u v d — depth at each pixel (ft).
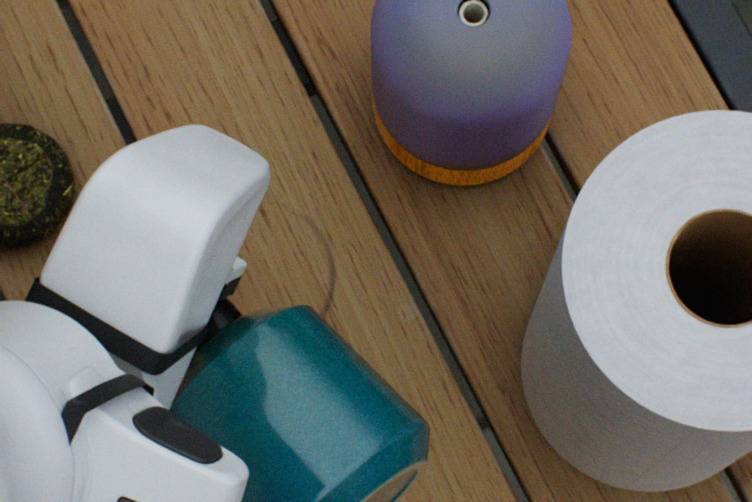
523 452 3.099
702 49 3.248
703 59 3.259
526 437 3.104
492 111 2.798
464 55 2.761
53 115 3.225
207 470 2.143
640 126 3.218
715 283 2.756
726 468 3.118
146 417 2.170
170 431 2.185
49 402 2.092
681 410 2.353
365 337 3.143
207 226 2.289
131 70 3.243
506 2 2.776
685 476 2.868
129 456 2.139
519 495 5.470
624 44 3.249
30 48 3.250
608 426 2.610
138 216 2.300
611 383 2.370
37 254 3.173
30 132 3.159
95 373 2.175
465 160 3.010
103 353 2.231
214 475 2.143
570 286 2.387
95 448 2.138
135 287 2.316
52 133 3.218
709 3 3.263
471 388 3.144
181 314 2.317
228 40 3.253
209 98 3.231
